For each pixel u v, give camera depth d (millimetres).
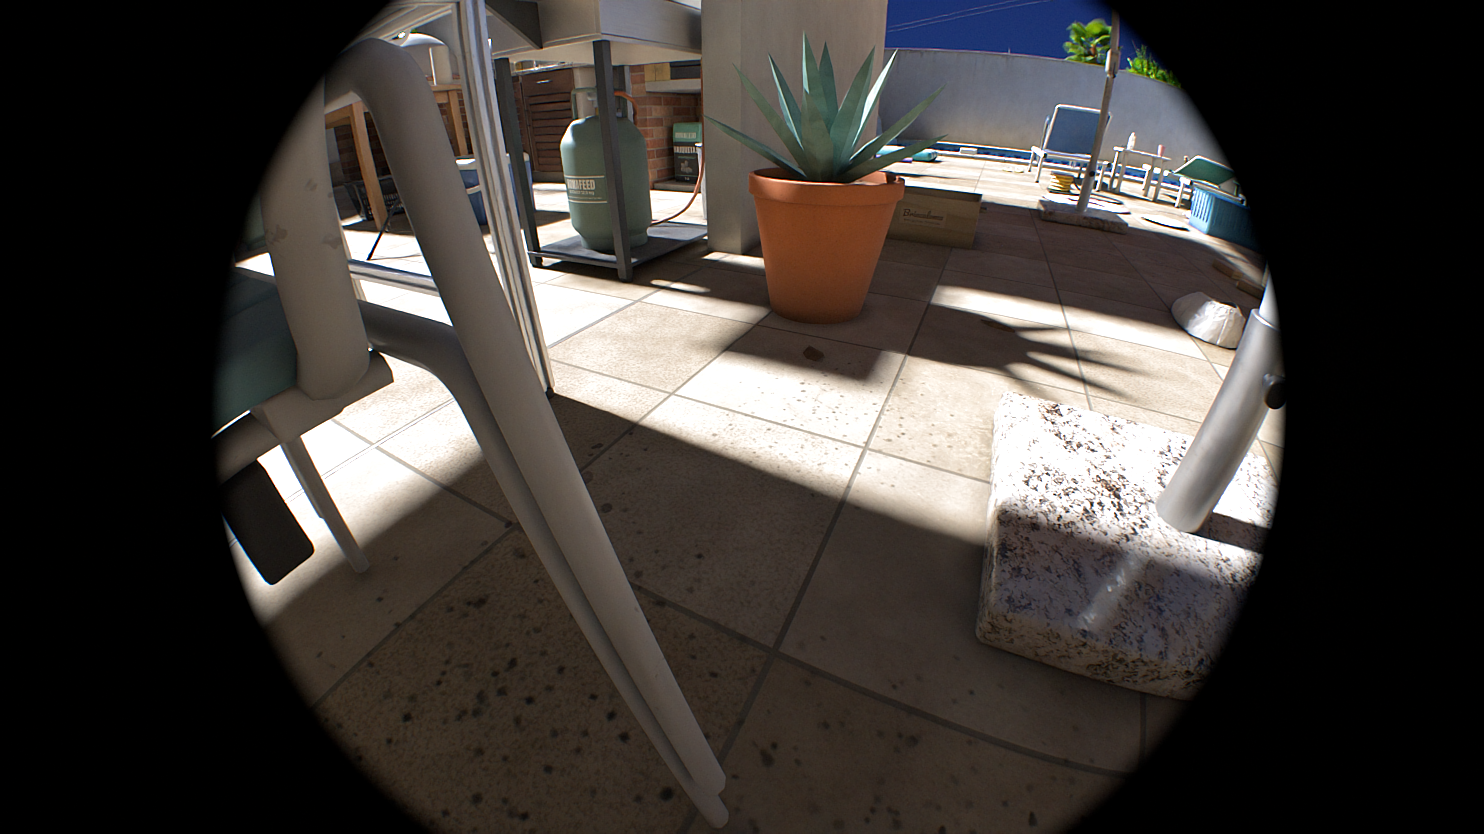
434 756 384
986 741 408
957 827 346
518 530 635
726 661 486
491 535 626
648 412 888
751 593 558
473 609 527
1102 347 1159
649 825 354
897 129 1041
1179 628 418
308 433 815
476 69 609
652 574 580
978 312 1341
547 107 3504
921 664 480
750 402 920
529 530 193
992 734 413
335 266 104
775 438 820
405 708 420
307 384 122
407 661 464
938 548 615
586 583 194
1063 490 606
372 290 1537
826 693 456
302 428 132
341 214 3166
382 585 545
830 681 467
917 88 10992
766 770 395
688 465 757
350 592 531
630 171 1535
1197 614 428
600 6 1114
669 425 852
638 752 406
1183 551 505
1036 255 1941
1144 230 2695
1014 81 9975
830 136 1041
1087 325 1284
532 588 557
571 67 3235
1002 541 536
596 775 386
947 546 617
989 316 1317
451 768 377
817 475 739
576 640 501
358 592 532
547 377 910
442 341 164
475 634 500
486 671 464
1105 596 462
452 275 134
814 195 1020
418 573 565
